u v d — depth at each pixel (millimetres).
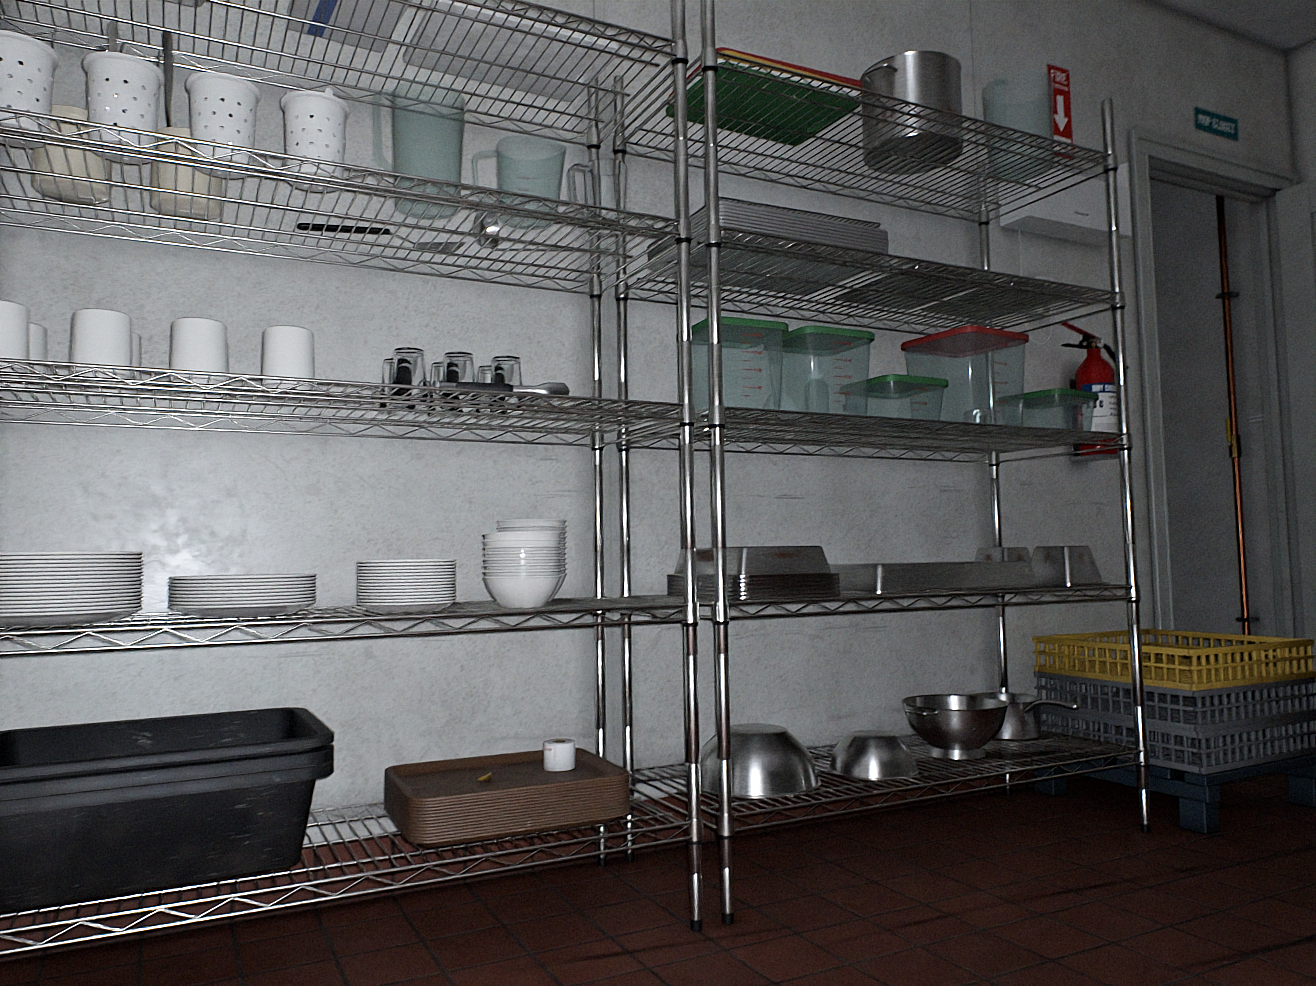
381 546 2026
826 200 2636
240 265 1940
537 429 2139
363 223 2059
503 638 2132
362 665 1991
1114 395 2926
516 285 2177
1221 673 2406
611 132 2214
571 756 1889
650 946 1701
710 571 2028
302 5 1748
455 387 1694
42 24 1788
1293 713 2519
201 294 1904
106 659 1784
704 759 2029
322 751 1539
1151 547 3138
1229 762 2388
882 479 2654
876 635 2605
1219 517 3923
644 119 2393
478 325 2159
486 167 2195
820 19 2674
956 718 2229
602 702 2176
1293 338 3526
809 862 2153
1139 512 3131
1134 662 2371
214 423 1897
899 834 2357
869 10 2759
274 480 1940
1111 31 3246
